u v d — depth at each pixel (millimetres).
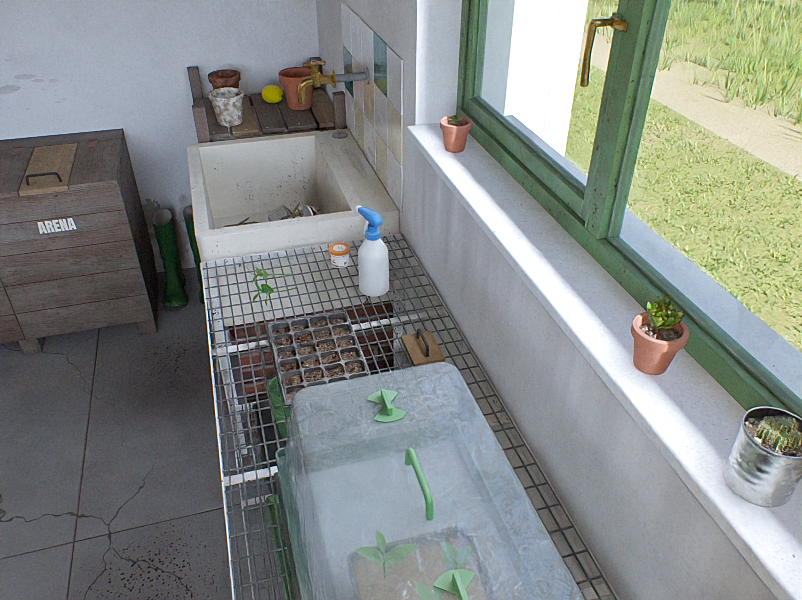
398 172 1964
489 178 1485
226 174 2504
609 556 1102
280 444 2083
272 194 2598
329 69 2786
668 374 959
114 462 2340
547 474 1291
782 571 708
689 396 922
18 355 2808
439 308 1778
